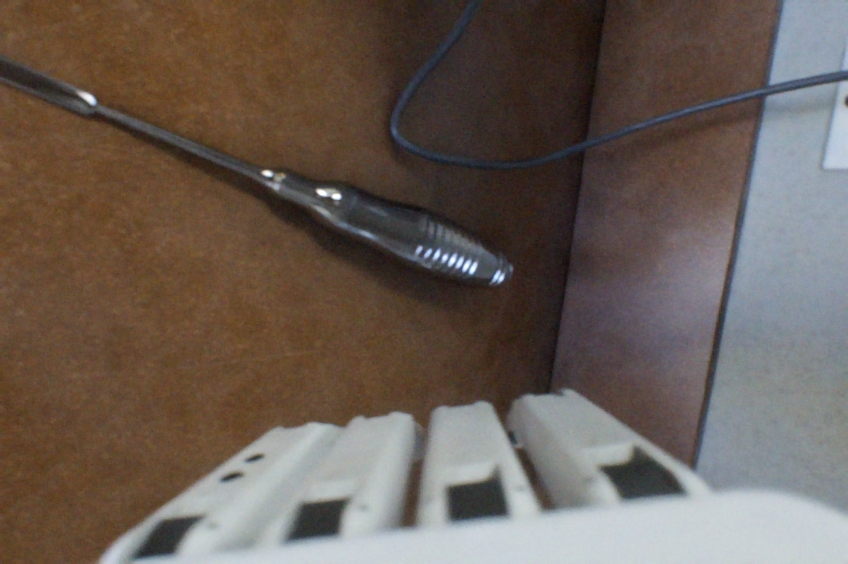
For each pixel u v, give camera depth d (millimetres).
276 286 152
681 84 241
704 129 232
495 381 257
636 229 259
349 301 175
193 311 134
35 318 108
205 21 125
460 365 231
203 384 139
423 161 191
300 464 75
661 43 251
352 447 71
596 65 284
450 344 223
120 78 113
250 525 55
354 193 148
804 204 209
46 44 102
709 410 237
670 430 240
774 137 219
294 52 144
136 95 116
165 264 127
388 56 170
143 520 133
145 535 51
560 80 257
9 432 108
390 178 180
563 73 258
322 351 169
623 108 267
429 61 170
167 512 55
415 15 176
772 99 220
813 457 203
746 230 227
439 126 195
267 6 136
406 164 185
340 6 153
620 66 270
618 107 270
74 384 116
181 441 137
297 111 148
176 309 131
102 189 114
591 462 51
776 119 218
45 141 105
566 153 225
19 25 99
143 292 124
